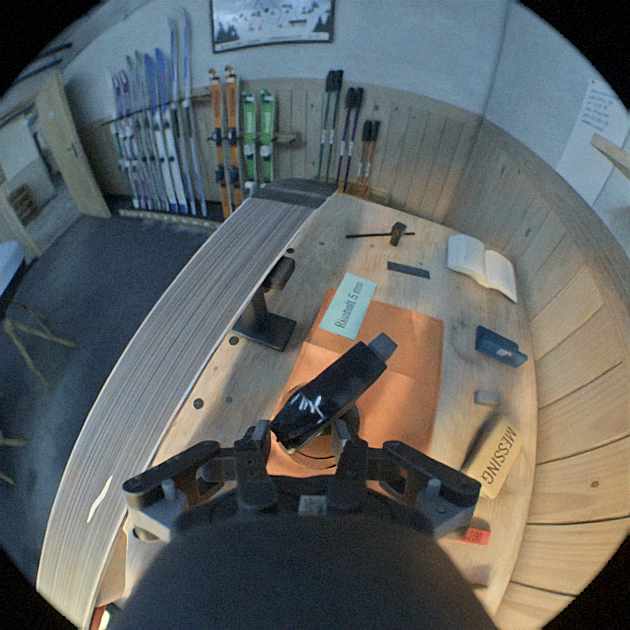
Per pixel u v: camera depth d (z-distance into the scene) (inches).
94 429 6.30
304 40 33.24
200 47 36.99
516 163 22.38
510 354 14.53
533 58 11.14
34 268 73.24
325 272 19.74
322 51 35.48
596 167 7.94
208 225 78.12
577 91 6.66
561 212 13.77
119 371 7.63
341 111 47.85
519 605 4.27
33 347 50.81
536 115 15.35
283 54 37.83
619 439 4.98
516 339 16.70
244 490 2.55
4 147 53.43
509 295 18.71
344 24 28.18
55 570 2.54
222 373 14.86
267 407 13.83
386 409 13.83
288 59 38.86
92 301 61.81
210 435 12.71
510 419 13.08
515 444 10.74
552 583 3.60
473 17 16.00
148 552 8.22
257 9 26.70
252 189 67.25
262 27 31.36
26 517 21.91
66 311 59.39
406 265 20.40
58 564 2.80
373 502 2.72
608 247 8.16
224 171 66.17
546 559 5.32
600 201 8.43
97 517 4.58
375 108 44.46
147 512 2.32
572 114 8.86
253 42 35.32
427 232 23.74
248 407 13.78
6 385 41.41
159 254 72.92
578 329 10.99
